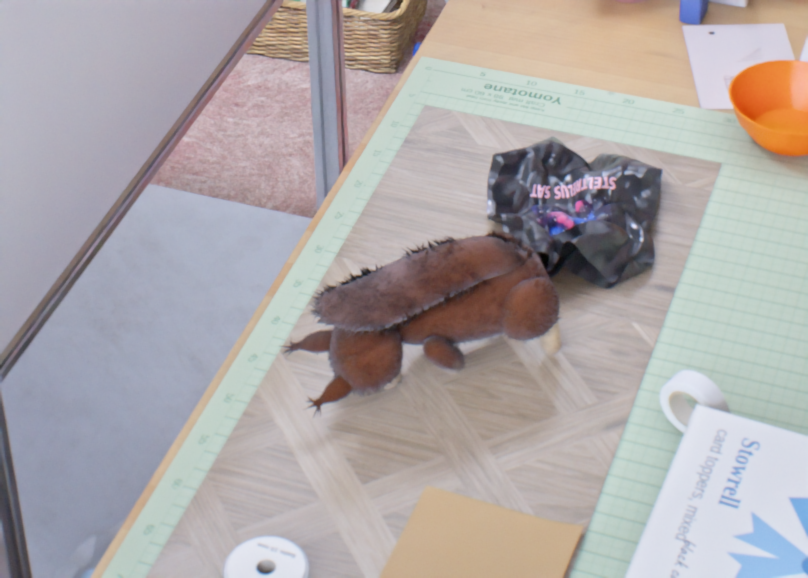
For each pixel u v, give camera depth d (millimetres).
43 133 1764
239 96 3322
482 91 2015
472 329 1637
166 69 1994
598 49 2076
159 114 1997
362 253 1809
